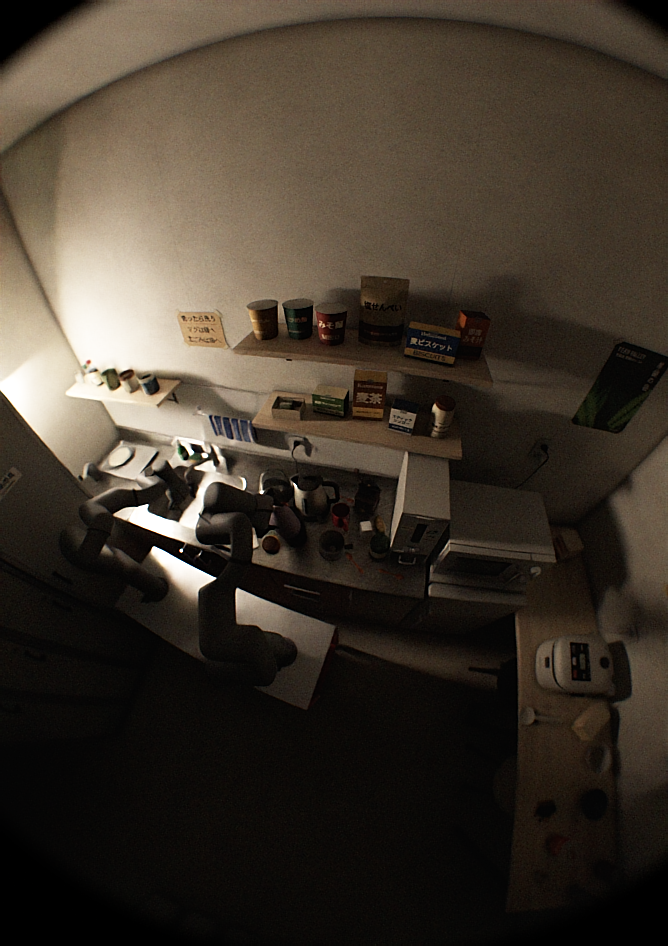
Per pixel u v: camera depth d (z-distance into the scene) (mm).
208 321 966
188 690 1330
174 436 1537
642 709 636
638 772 510
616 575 1030
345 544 1239
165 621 1057
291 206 655
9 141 412
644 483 980
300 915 531
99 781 838
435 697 1394
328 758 1151
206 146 539
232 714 1274
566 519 1410
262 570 1241
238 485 1516
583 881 334
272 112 475
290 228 701
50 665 751
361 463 1382
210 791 952
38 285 892
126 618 1240
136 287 891
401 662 1548
